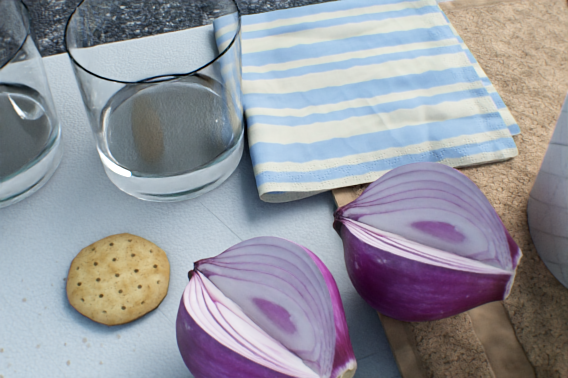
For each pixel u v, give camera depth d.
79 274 0.363
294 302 0.300
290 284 0.303
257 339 0.293
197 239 0.381
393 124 0.417
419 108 0.425
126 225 0.387
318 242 0.379
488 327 0.341
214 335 0.282
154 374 0.334
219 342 0.279
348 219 0.334
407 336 0.340
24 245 0.380
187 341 0.289
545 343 0.335
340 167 0.398
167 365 0.337
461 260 0.309
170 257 0.374
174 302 0.358
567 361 0.329
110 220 0.389
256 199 0.397
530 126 0.422
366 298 0.318
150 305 0.352
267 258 0.312
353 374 0.300
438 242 0.321
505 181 0.396
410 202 0.328
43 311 0.355
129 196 0.399
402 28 0.471
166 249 0.378
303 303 0.298
